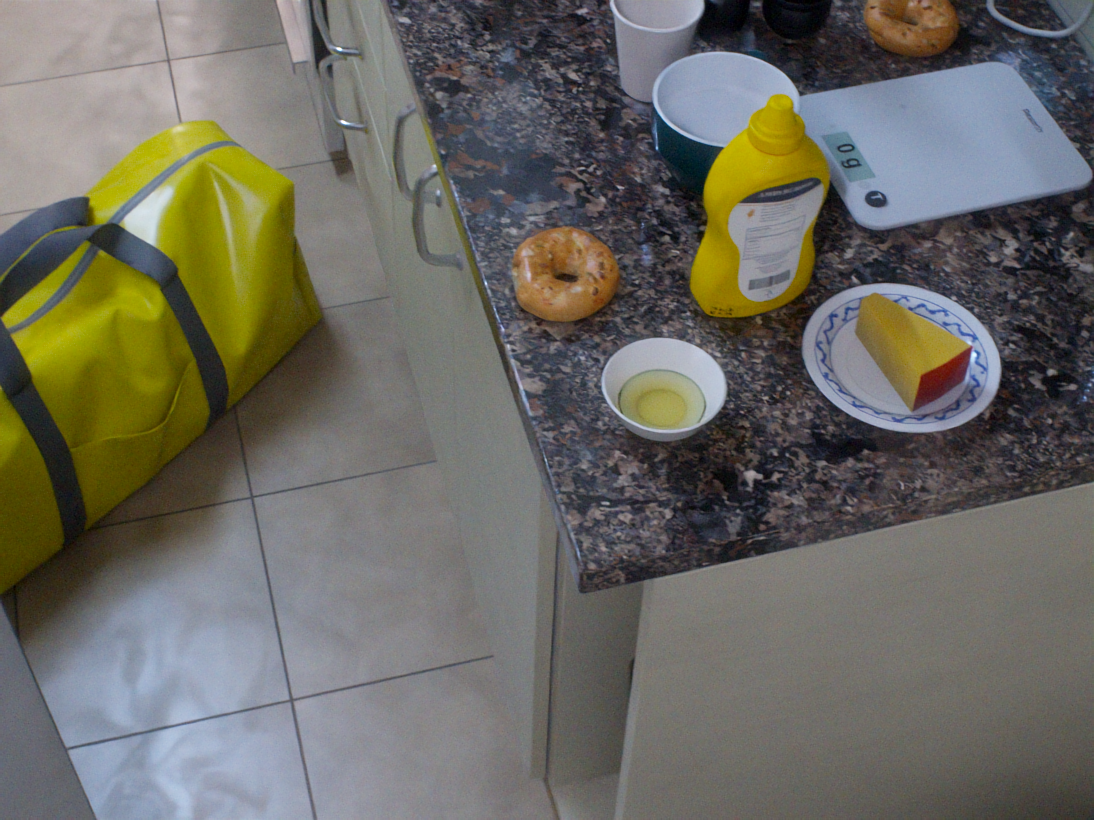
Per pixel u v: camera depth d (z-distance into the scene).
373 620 2.136
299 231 2.595
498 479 1.631
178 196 2.155
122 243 2.119
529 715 1.734
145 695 2.056
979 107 1.409
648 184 1.360
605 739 1.752
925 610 1.289
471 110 1.415
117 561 2.184
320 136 2.741
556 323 1.257
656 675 1.250
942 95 1.418
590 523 1.137
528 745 1.786
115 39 2.895
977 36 1.502
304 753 2.010
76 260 2.134
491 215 1.332
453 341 1.763
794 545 1.159
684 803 1.445
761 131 1.146
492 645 1.925
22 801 1.410
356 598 2.157
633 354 1.199
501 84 1.438
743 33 1.495
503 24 1.494
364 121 2.170
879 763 1.495
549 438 1.184
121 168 2.221
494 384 1.542
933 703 1.427
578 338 1.248
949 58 1.480
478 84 1.438
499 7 1.510
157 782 1.979
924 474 1.172
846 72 1.463
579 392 1.213
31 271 2.002
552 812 1.969
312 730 2.031
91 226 2.073
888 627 1.294
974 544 1.229
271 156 2.706
